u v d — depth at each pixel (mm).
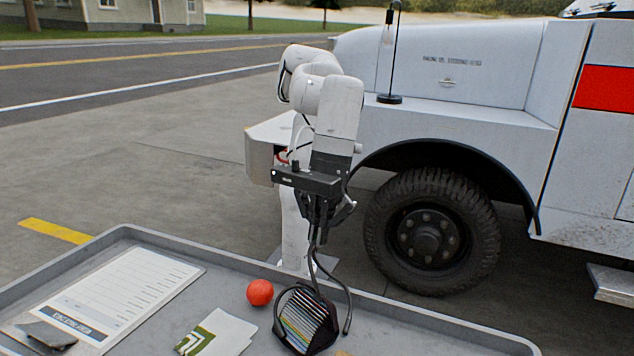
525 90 1824
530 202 1659
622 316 2004
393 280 2069
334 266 1212
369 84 2090
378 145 1833
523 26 1771
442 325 734
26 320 711
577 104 1482
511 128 1597
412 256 2043
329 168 638
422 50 1928
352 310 793
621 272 1644
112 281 826
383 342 718
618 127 1461
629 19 1355
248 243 2434
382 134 1807
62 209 2692
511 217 2994
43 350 652
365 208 2989
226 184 3251
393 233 2079
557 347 1779
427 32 1918
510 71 1819
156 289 811
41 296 776
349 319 739
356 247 2465
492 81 1862
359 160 1896
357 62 2091
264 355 674
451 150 2226
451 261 2016
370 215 1983
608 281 1578
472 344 723
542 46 1729
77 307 749
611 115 1456
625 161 1492
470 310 1978
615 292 1523
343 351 639
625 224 1569
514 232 2773
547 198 1642
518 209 3136
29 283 773
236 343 690
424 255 2015
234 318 749
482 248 1828
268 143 1952
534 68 1780
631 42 1359
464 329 720
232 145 4219
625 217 1560
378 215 1966
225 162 3727
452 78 1922
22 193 2878
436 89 1967
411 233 1978
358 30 2117
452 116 1666
